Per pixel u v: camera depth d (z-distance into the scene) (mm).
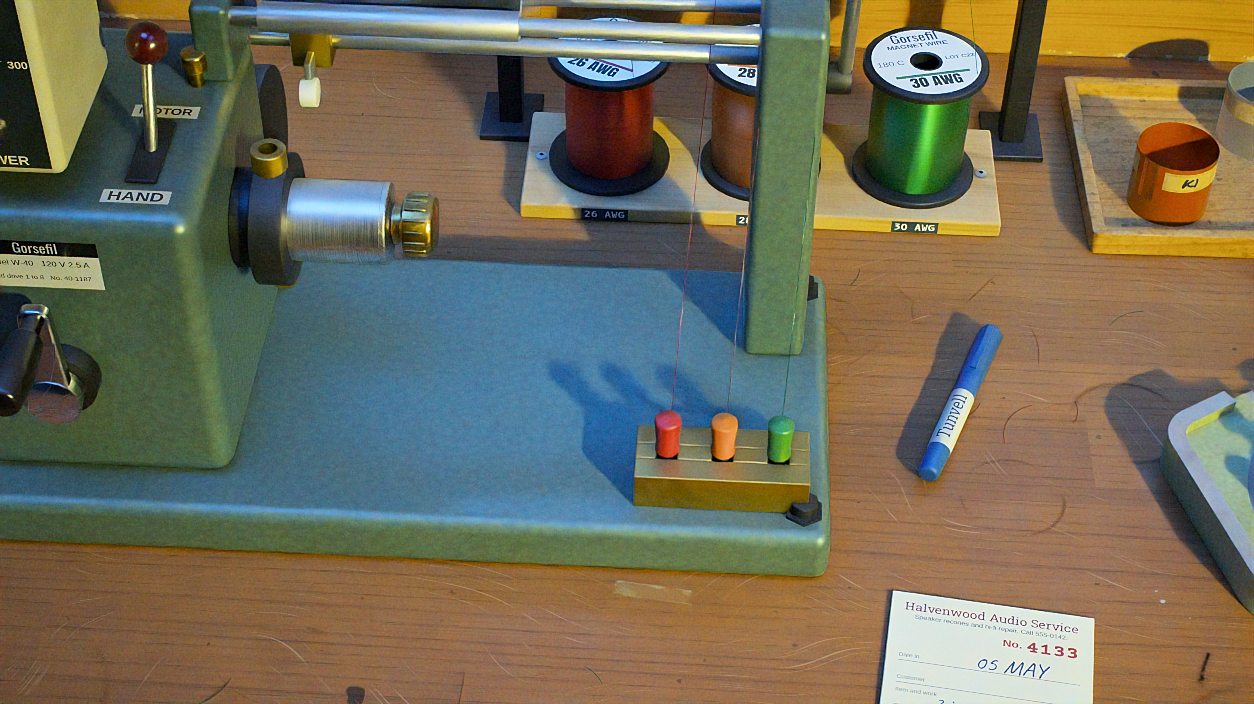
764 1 1098
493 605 1136
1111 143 1430
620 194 1371
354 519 1136
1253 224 1369
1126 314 1313
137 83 1114
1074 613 1137
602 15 1368
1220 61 1515
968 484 1205
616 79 1316
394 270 1281
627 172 1376
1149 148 1384
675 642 1119
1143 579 1155
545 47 1137
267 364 1219
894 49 1344
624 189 1370
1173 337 1298
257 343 1198
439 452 1170
